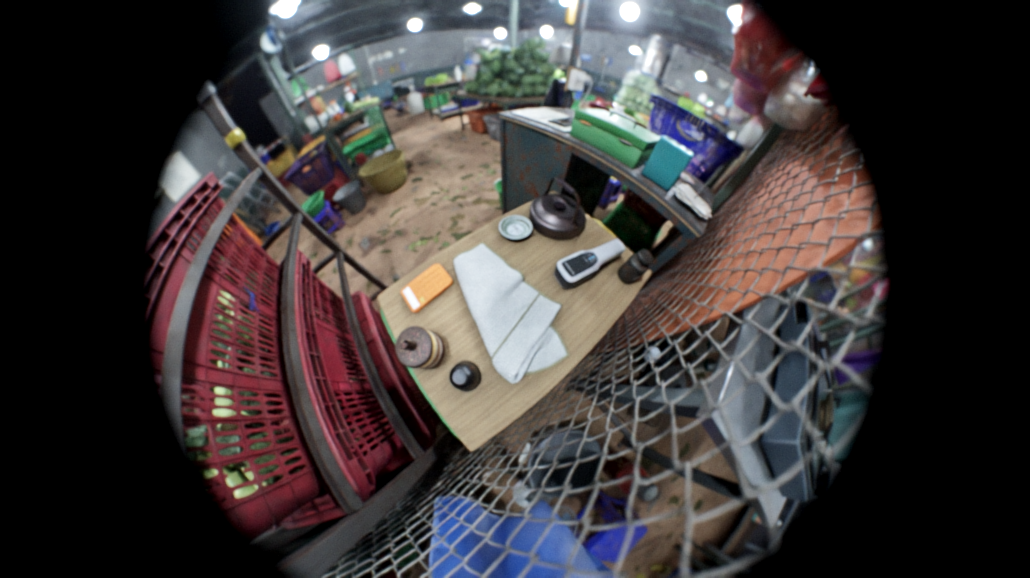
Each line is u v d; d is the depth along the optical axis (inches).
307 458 4.46
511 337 15.30
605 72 125.70
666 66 73.84
